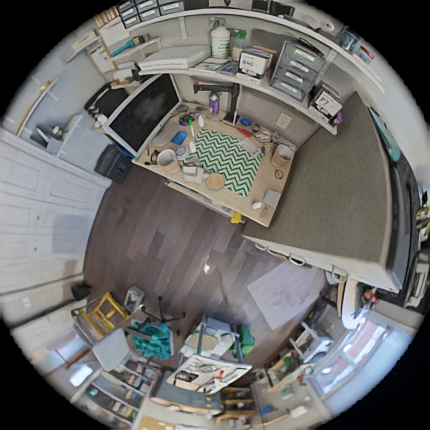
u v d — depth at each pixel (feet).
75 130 2.001
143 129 1.807
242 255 4.556
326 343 2.400
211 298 4.439
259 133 2.364
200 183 2.279
